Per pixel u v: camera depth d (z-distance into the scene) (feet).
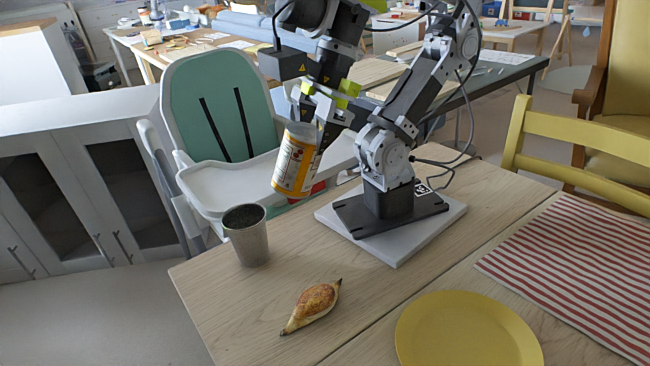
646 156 2.599
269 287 2.241
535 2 11.794
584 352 1.696
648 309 1.829
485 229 2.438
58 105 5.474
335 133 1.860
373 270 2.256
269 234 2.656
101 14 16.223
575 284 1.993
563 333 1.783
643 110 5.314
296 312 1.980
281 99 8.567
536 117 3.111
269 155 3.559
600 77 5.381
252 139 4.383
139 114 4.875
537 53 11.263
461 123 9.228
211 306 2.172
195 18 11.595
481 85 4.706
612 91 5.455
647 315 1.805
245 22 9.031
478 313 1.909
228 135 4.228
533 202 2.606
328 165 3.342
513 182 2.828
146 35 9.112
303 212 2.825
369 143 2.263
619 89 5.385
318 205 2.877
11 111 5.489
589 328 1.774
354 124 7.044
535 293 1.979
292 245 2.530
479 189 2.805
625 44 5.175
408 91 2.268
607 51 5.466
